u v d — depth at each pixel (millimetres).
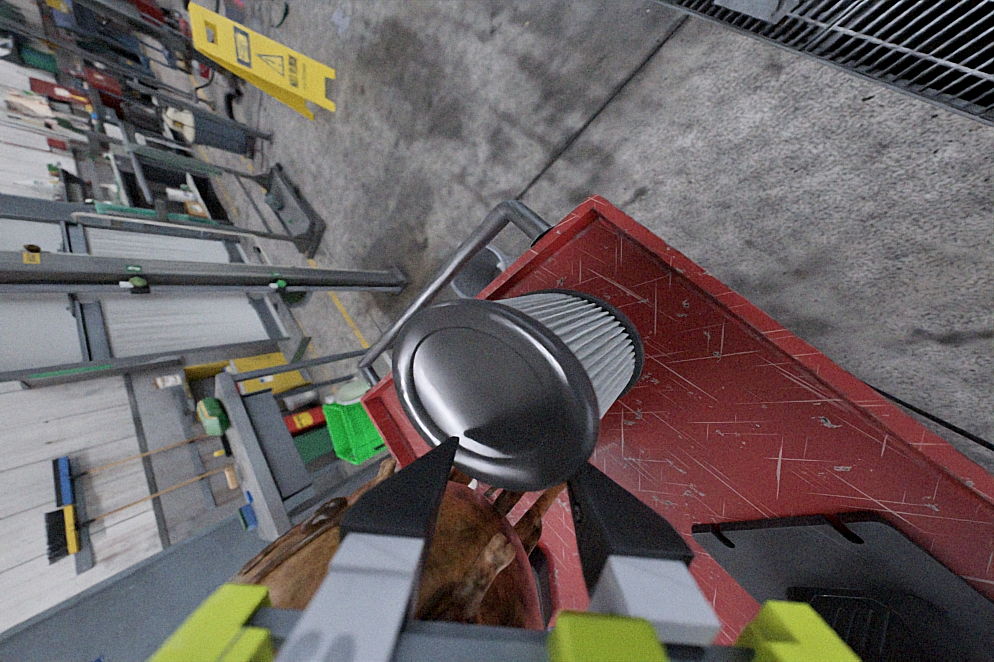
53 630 1545
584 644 52
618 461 247
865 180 565
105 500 1873
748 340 178
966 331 526
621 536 77
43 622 1546
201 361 2789
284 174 2387
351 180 1751
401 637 57
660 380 214
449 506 150
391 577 66
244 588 67
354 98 1576
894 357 583
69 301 728
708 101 686
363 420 1974
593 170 875
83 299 766
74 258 755
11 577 1522
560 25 858
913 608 143
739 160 671
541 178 984
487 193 1137
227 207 3799
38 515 1698
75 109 4088
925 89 525
